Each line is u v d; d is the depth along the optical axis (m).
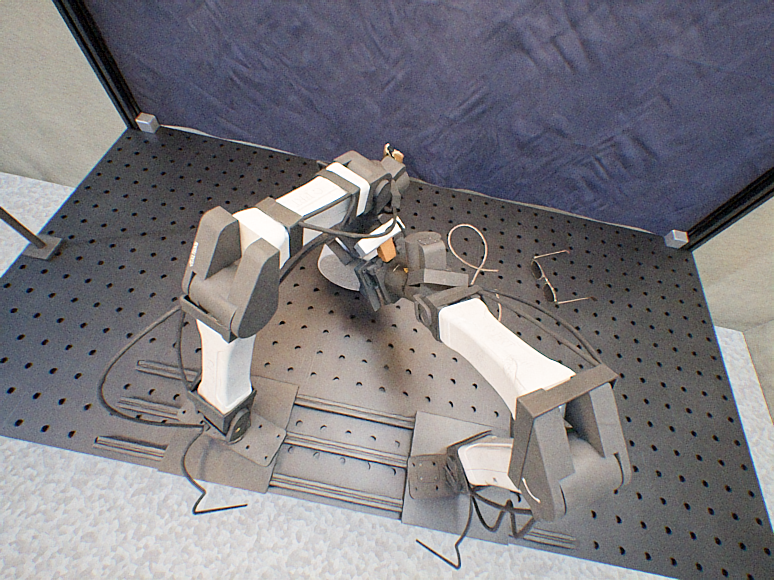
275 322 0.831
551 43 0.729
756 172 0.884
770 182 0.853
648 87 0.771
